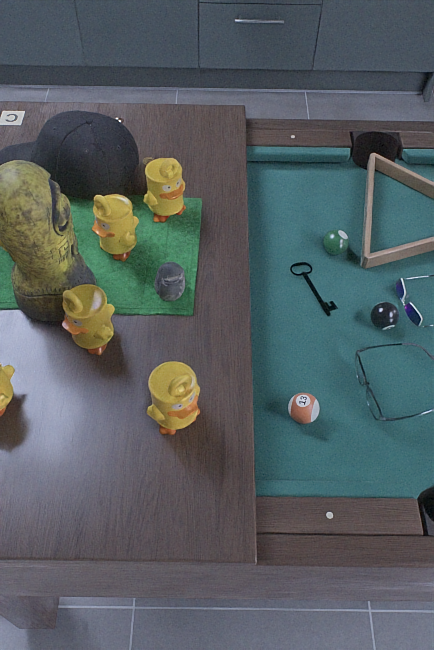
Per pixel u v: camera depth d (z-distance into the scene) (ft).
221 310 3.467
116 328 3.385
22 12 8.273
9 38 8.570
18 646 4.934
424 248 4.004
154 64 8.866
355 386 3.453
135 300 3.485
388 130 4.609
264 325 3.693
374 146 4.709
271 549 2.794
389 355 3.578
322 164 4.567
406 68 8.878
